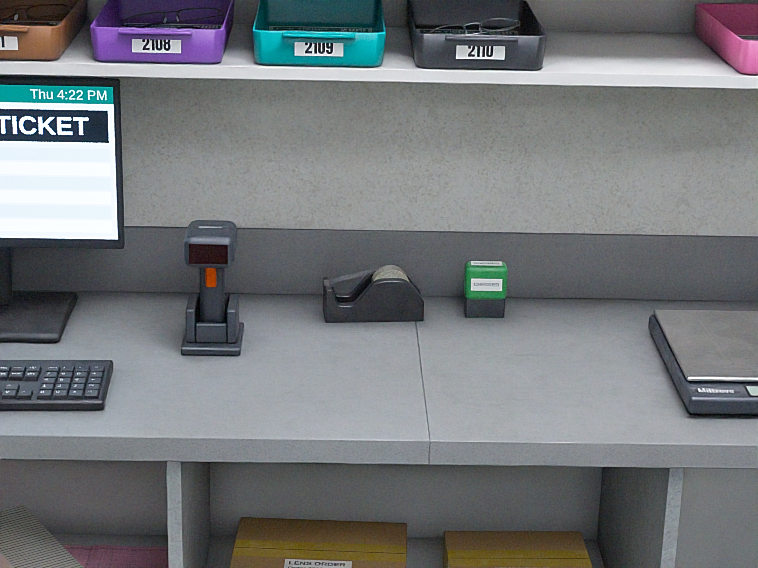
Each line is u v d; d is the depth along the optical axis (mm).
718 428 2028
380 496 2546
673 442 1987
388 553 2281
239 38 2200
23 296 2357
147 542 2536
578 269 2427
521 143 2369
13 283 2416
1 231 2240
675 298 2445
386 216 2403
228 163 2370
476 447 1980
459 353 2234
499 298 2348
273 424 2007
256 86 2332
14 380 2078
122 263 2409
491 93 2343
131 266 2410
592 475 2541
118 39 2029
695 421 2046
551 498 2553
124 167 2369
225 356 2204
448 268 2422
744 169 2390
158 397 2074
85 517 2548
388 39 2218
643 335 2312
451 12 2273
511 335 2300
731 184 2397
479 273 2334
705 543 2586
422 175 2382
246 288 2426
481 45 2041
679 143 2374
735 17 2282
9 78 2171
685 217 2413
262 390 2102
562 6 2292
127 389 2095
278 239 2401
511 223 2410
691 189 2398
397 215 2403
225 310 2256
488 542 2358
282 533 2327
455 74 2052
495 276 2336
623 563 2345
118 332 2275
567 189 2394
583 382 2151
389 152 2370
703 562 2598
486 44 2041
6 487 2527
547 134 2365
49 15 2220
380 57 2048
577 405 2082
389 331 2303
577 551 2339
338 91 2337
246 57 2092
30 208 2230
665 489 2062
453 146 2369
